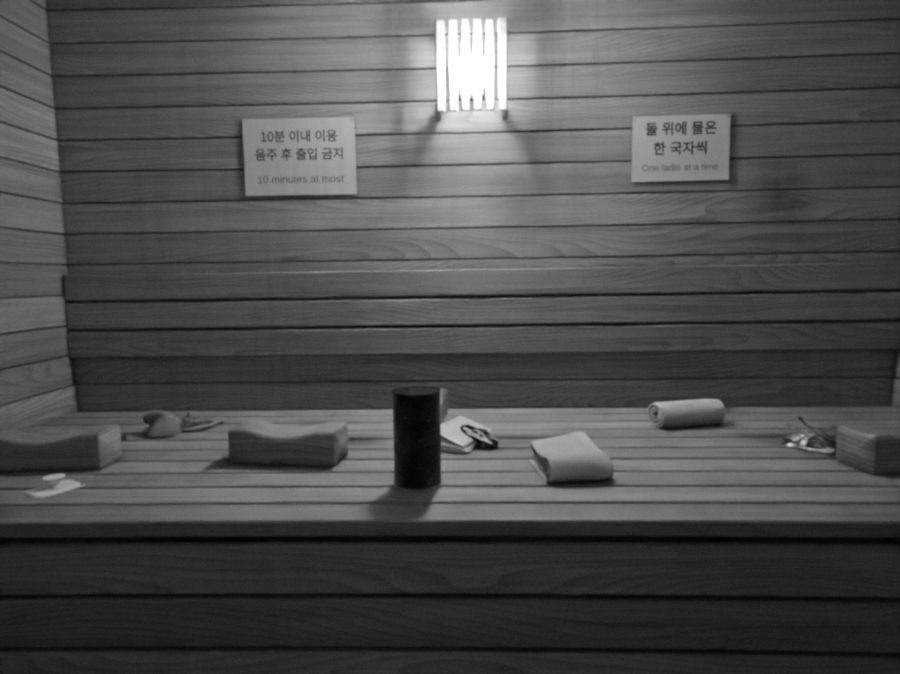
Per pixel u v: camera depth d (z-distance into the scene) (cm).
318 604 113.7
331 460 143.3
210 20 197.5
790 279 196.3
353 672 114.7
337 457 145.1
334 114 199.0
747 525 110.2
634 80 195.0
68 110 201.7
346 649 115.4
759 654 112.5
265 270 204.6
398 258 202.8
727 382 203.1
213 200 203.1
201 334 204.3
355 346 203.0
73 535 114.5
